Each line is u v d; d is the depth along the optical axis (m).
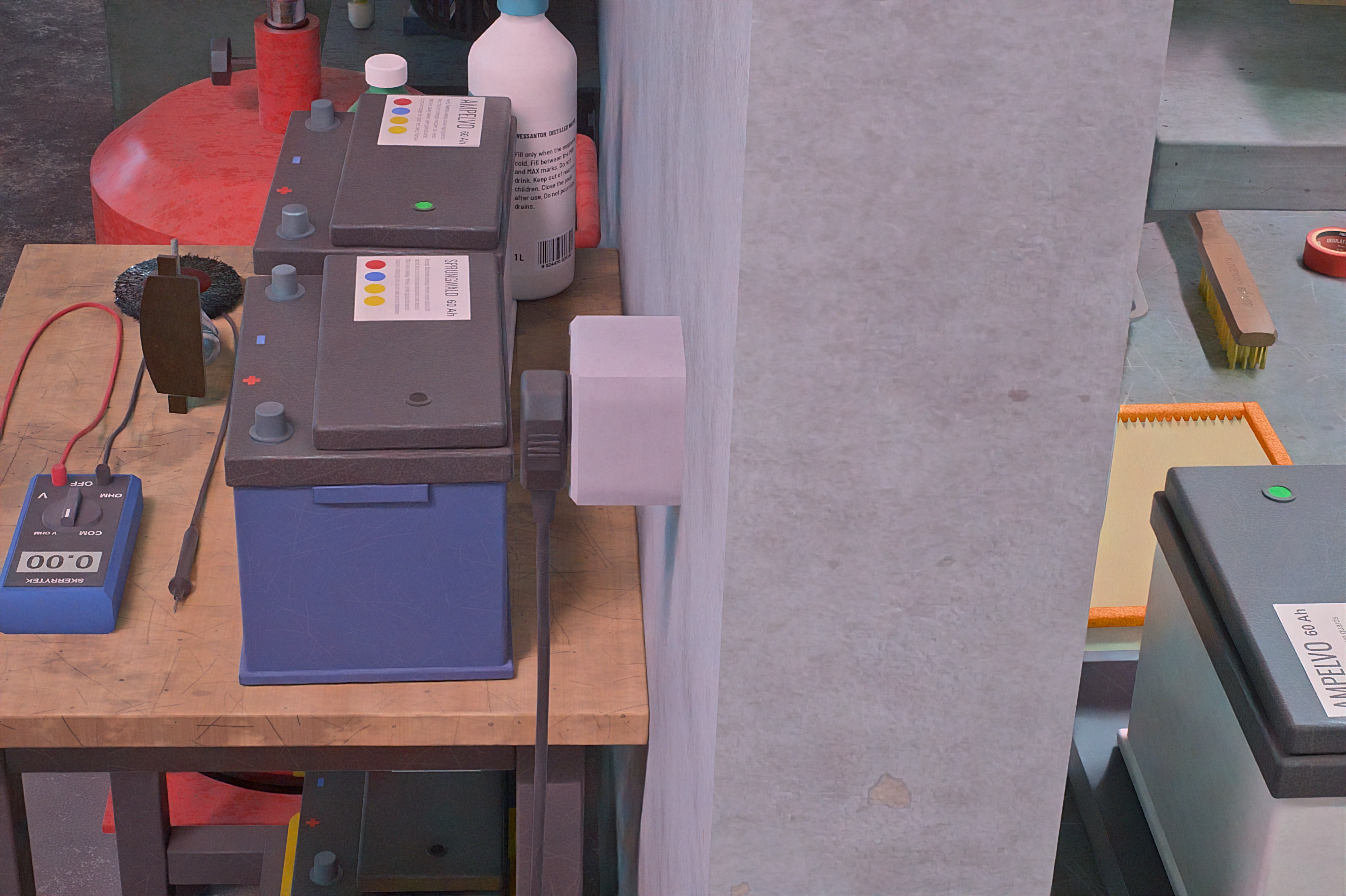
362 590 1.621
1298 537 1.332
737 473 1.010
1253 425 1.744
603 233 2.640
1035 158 0.947
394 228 1.797
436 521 1.599
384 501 1.584
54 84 4.459
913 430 1.004
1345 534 1.336
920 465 1.013
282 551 1.601
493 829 2.130
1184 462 1.709
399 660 1.651
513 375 2.007
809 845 1.109
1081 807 1.389
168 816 2.443
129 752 1.675
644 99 1.736
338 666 1.649
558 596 1.748
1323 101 1.041
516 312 2.096
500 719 1.637
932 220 0.958
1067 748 1.089
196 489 1.849
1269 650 1.244
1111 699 1.518
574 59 2.038
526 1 2.001
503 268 1.812
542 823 1.460
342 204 1.822
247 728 1.630
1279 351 1.914
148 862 2.427
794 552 1.031
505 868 2.116
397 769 1.693
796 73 0.925
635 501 1.318
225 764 1.684
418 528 1.601
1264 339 1.863
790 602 1.043
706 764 1.132
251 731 1.631
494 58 2.013
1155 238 2.071
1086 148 0.946
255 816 2.593
